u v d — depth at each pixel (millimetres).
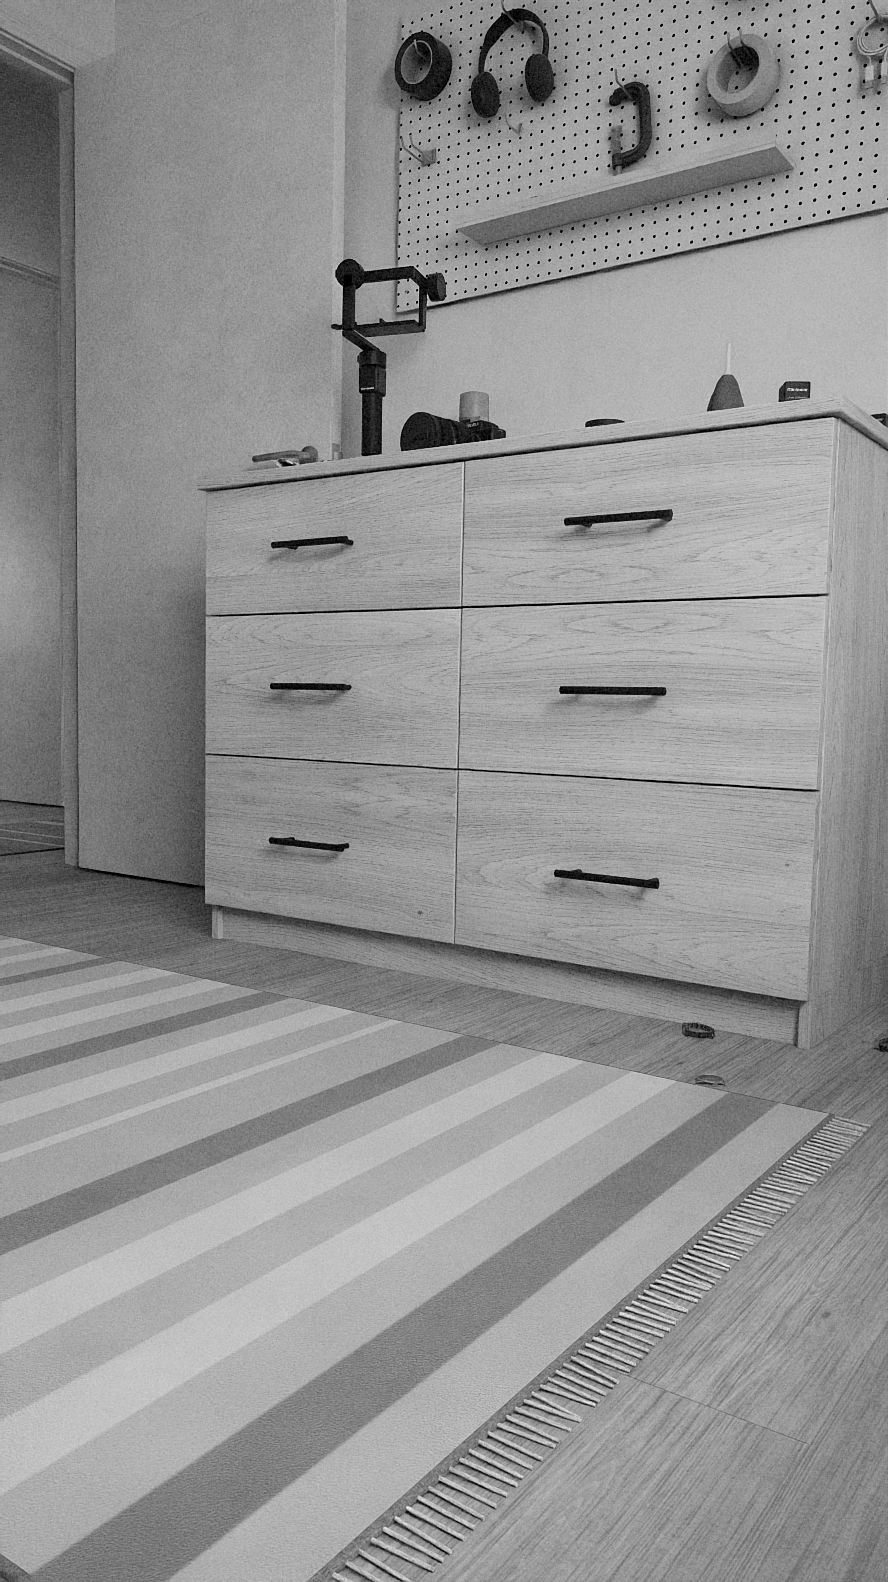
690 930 1708
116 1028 1653
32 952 2124
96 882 2959
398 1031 1666
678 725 1700
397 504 1966
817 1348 876
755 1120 1337
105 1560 639
